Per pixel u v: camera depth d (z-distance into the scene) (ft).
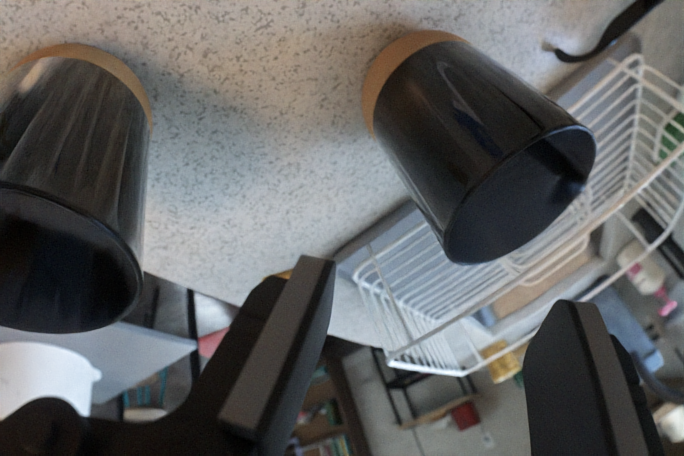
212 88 0.637
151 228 0.837
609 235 1.917
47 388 1.197
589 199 0.717
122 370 1.598
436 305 1.598
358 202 0.943
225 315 7.183
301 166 0.813
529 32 0.692
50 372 1.245
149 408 6.391
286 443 0.173
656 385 1.250
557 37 0.715
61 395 1.230
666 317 2.425
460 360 2.774
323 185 0.870
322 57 0.644
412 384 8.939
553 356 0.169
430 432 8.022
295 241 0.993
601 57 0.745
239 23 0.568
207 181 0.780
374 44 0.647
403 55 0.569
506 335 2.674
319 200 0.902
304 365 0.179
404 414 8.736
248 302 0.204
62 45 0.460
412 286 1.370
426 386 8.786
